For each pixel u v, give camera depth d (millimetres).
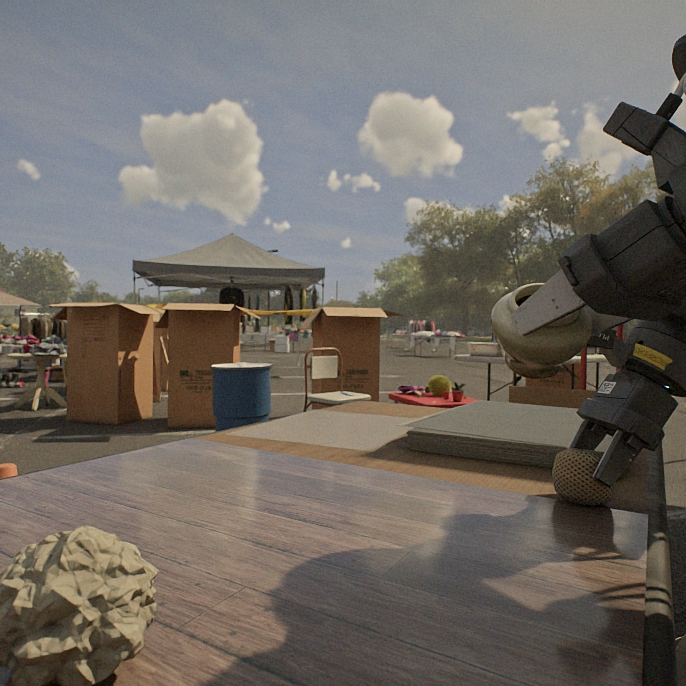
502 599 390
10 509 565
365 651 324
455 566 443
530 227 47424
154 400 6589
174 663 309
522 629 350
